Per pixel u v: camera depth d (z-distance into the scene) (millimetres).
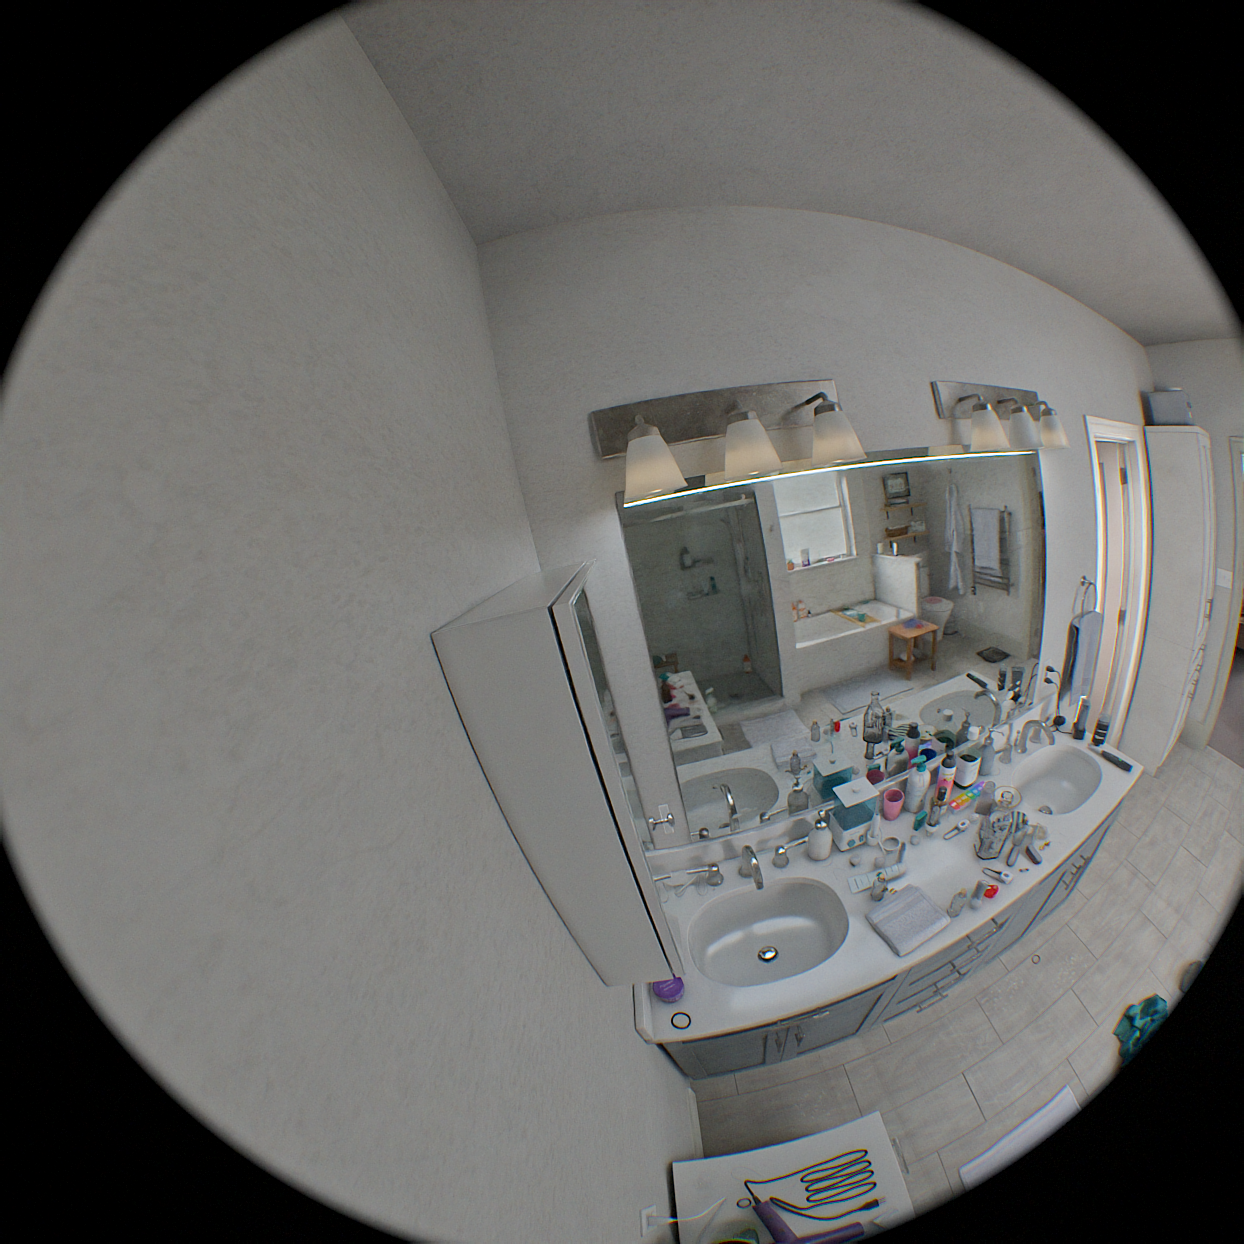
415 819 239
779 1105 572
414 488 351
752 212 667
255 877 97
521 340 745
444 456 437
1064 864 573
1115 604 1141
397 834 213
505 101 256
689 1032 539
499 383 766
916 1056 545
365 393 268
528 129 342
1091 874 743
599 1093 264
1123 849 683
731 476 712
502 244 676
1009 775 900
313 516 202
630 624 898
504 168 436
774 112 315
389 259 288
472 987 205
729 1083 729
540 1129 138
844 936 723
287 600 172
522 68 185
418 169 315
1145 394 705
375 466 283
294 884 117
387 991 132
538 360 759
